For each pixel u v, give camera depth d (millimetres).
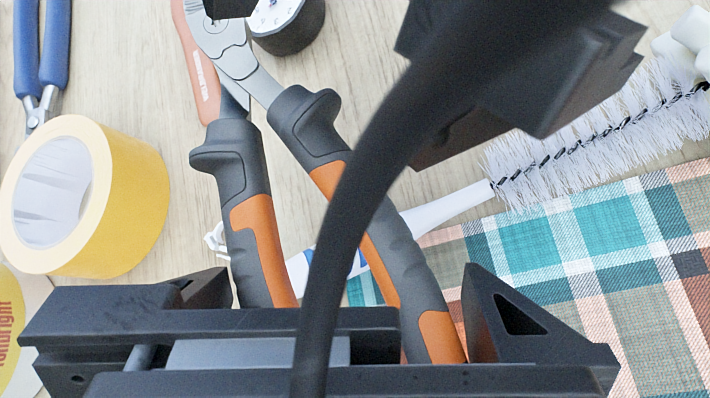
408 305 156
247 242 165
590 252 227
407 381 95
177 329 107
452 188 263
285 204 305
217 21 193
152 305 113
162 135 364
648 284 215
